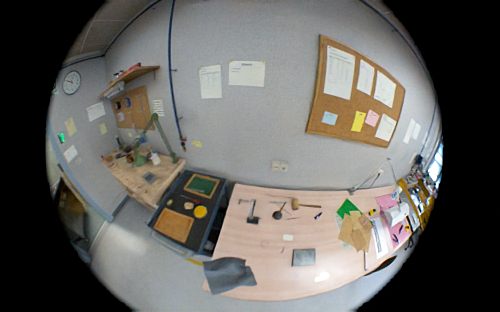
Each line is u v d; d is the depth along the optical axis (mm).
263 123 713
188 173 978
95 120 651
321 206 735
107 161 784
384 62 234
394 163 565
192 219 591
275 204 800
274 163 825
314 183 911
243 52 503
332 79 463
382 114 429
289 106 623
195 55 538
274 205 793
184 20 390
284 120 675
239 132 779
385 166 627
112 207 867
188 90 673
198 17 383
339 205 704
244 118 719
